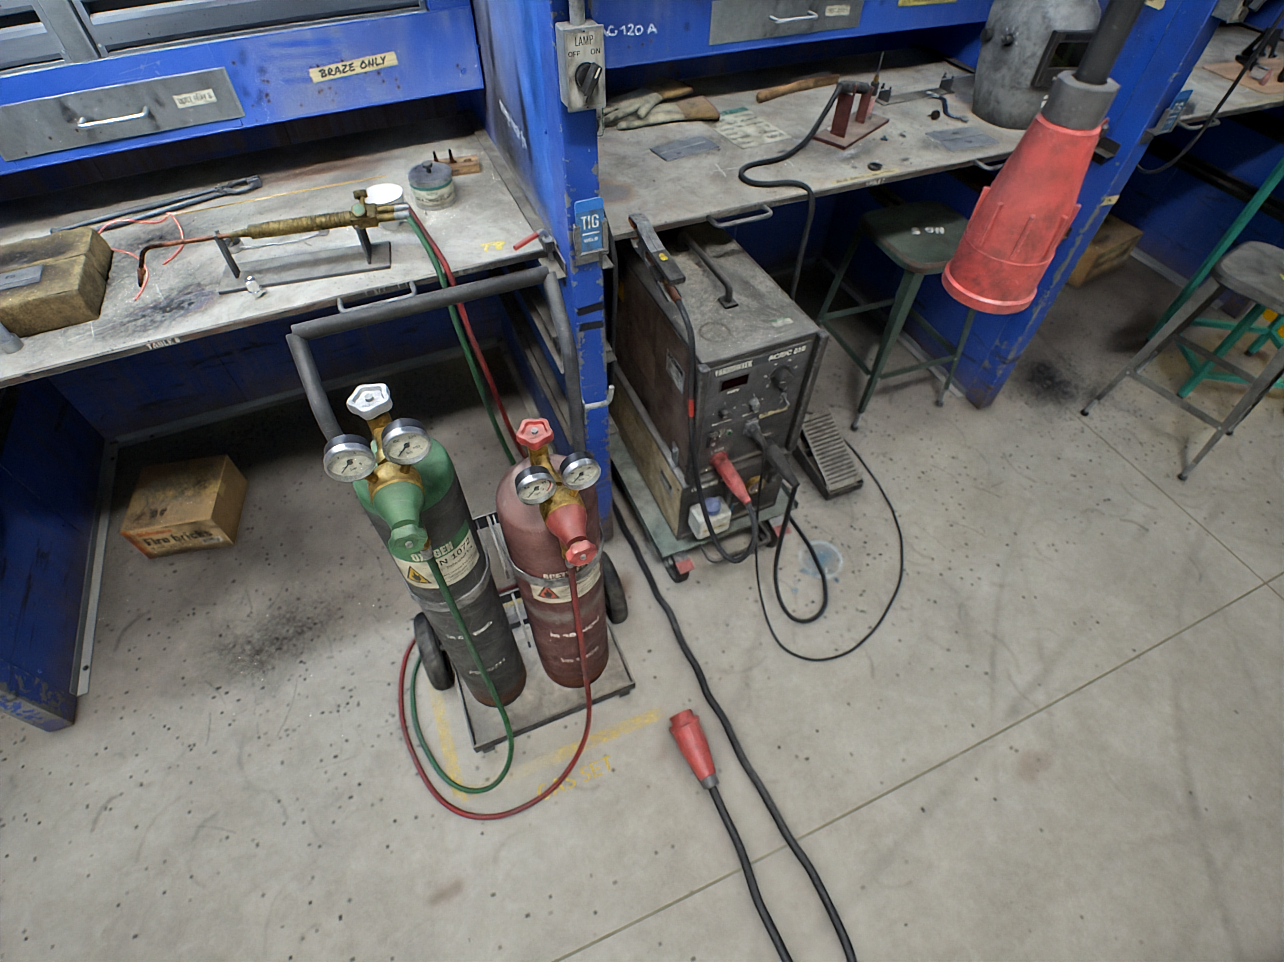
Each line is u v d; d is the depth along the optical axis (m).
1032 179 0.443
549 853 1.347
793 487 1.395
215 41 1.098
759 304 1.298
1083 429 2.147
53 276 1.027
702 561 1.811
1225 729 1.505
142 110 1.123
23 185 1.482
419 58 1.246
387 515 0.709
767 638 1.663
